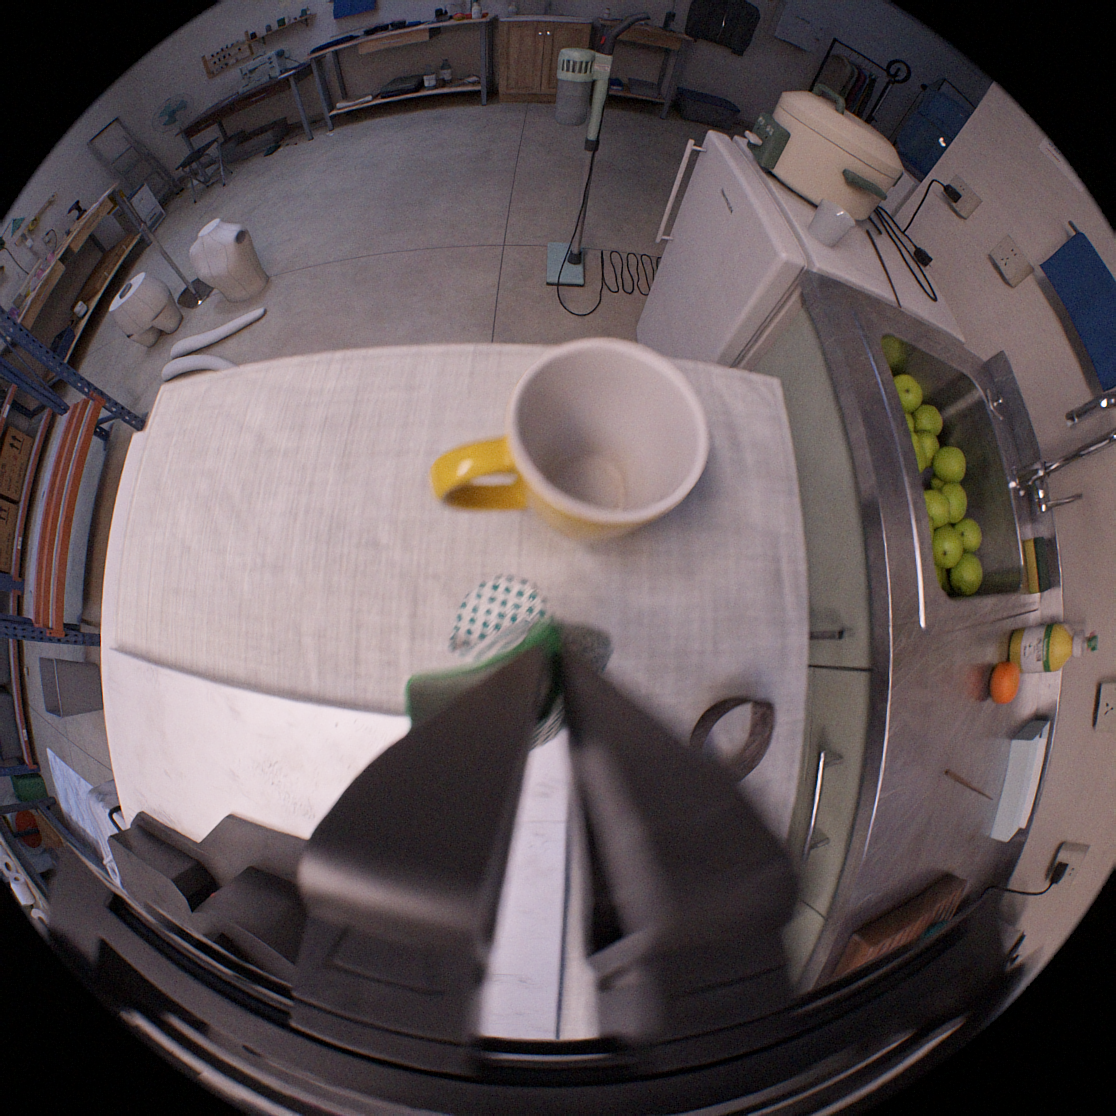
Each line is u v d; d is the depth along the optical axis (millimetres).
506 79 1538
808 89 1287
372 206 1458
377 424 279
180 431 269
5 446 694
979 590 471
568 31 1096
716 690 261
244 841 193
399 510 269
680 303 879
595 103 677
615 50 1411
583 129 1707
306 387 282
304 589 255
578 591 267
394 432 279
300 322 1305
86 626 1000
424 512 270
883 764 319
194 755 209
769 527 285
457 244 1412
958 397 498
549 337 1338
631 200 1542
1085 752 174
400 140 1619
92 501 1102
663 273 978
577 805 71
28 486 958
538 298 1370
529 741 68
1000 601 365
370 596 258
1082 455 235
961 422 511
